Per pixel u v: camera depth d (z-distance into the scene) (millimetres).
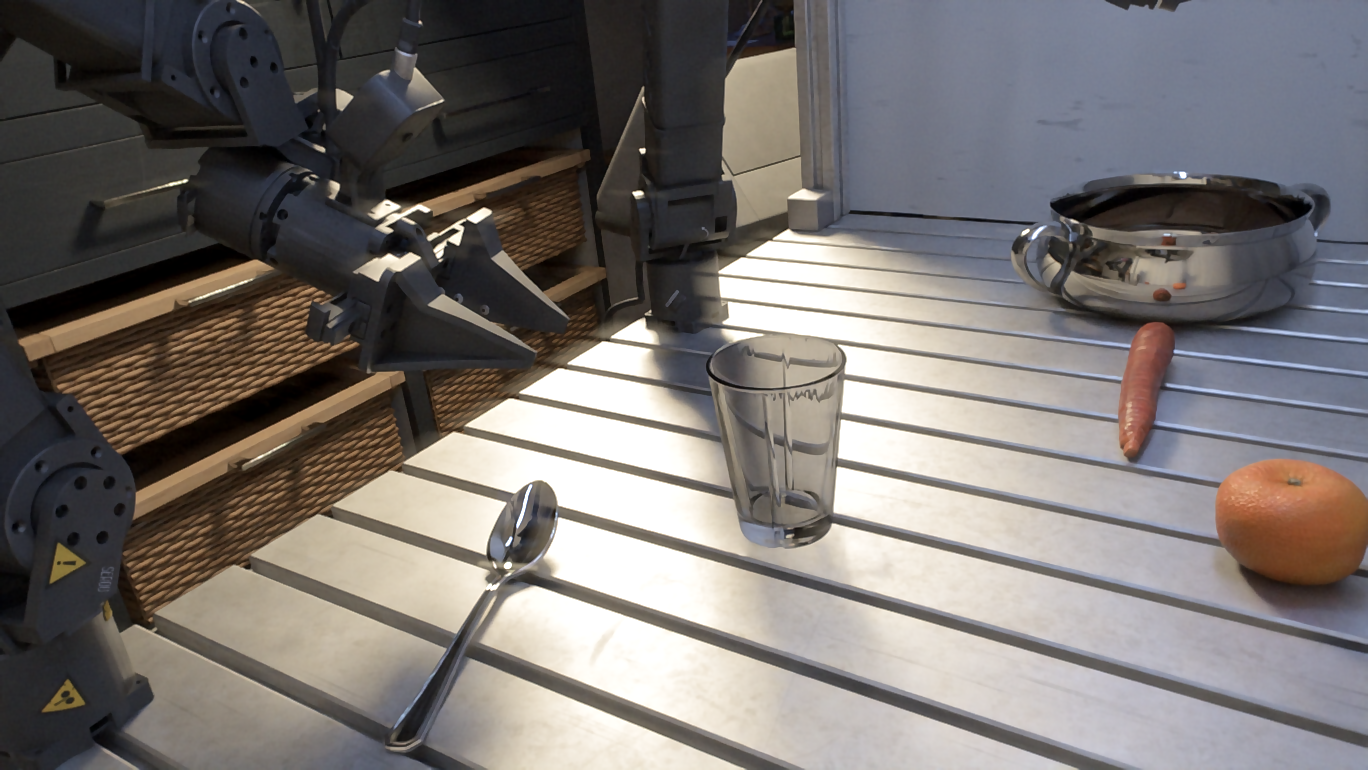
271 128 513
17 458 413
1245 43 870
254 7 1519
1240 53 874
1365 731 389
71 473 423
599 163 2253
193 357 1546
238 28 490
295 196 526
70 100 1328
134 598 1541
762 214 1450
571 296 2282
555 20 2066
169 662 497
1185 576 483
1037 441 615
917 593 489
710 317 841
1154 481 562
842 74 1056
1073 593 479
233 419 2011
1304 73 862
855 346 786
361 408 1834
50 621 413
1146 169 955
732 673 450
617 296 1728
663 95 701
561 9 2074
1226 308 725
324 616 519
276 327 1663
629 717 442
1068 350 732
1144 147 949
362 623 510
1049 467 586
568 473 634
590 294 2341
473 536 576
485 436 703
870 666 445
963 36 995
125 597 1561
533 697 448
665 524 568
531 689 453
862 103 1081
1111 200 887
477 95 1917
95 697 444
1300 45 856
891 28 1033
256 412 2173
